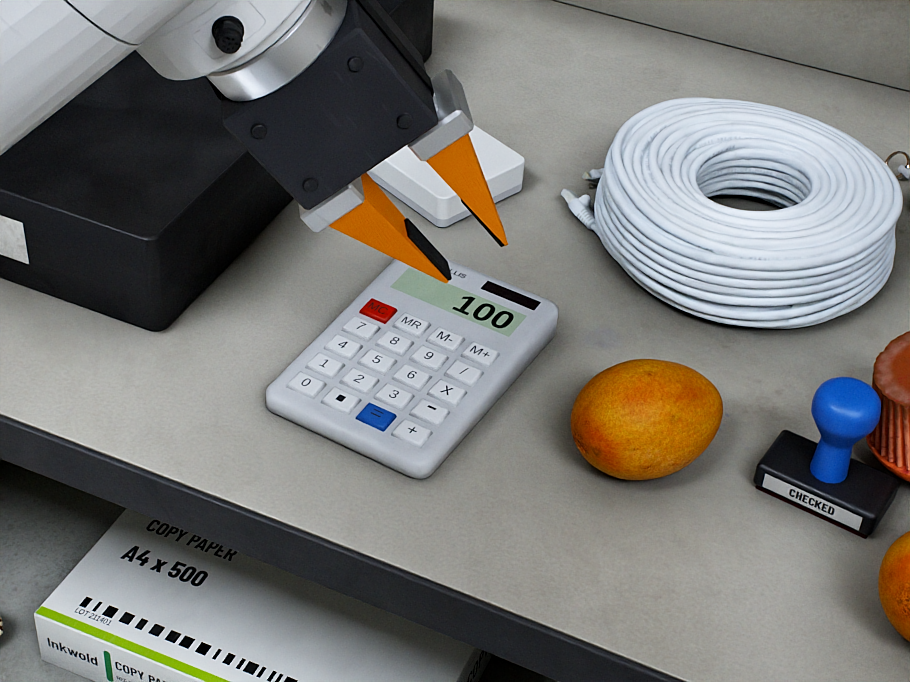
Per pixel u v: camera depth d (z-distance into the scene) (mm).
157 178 981
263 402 838
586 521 783
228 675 1133
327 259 934
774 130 956
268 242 943
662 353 883
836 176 924
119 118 1029
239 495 786
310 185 644
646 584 755
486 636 751
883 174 927
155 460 802
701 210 892
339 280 919
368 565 759
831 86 1106
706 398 785
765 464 794
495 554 764
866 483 787
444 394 823
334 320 869
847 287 889
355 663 1145
